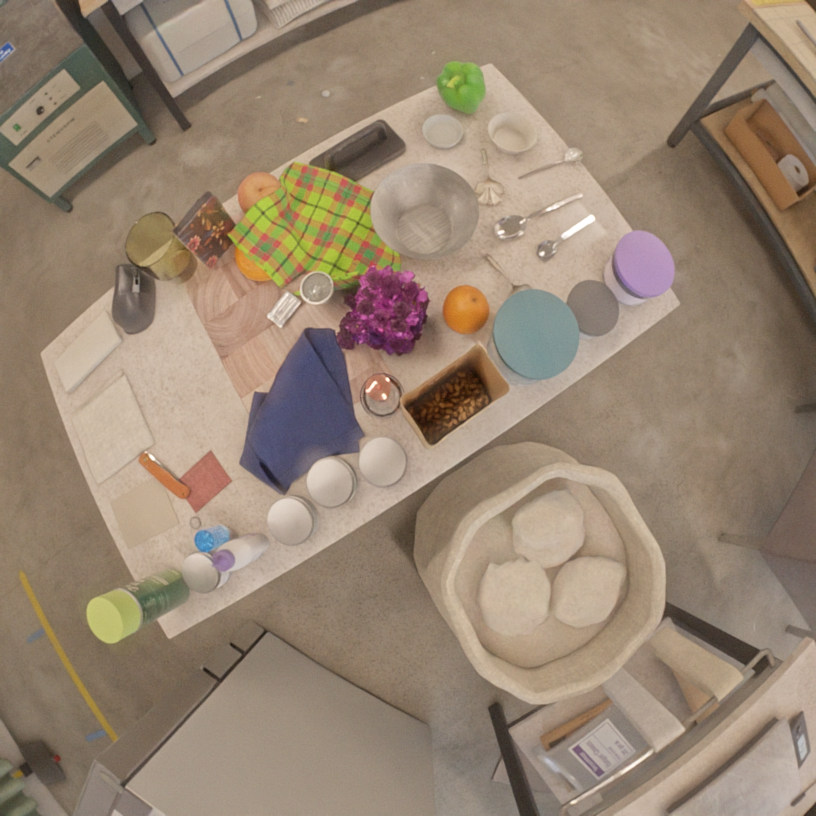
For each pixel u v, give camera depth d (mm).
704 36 1811
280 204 763
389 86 1789
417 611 1591
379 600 1599
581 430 1633
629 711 891
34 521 1658
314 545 757
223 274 804
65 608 1619
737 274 1671
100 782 590
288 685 1313
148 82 1850
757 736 665
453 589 960
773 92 1410
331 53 1820
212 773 770
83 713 1569
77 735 1556
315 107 1788
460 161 813
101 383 794
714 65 1787
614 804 711
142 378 792
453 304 725
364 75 1800
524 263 791
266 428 746
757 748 632
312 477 723
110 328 785
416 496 1629
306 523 717
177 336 797
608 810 704
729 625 1535
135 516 768
